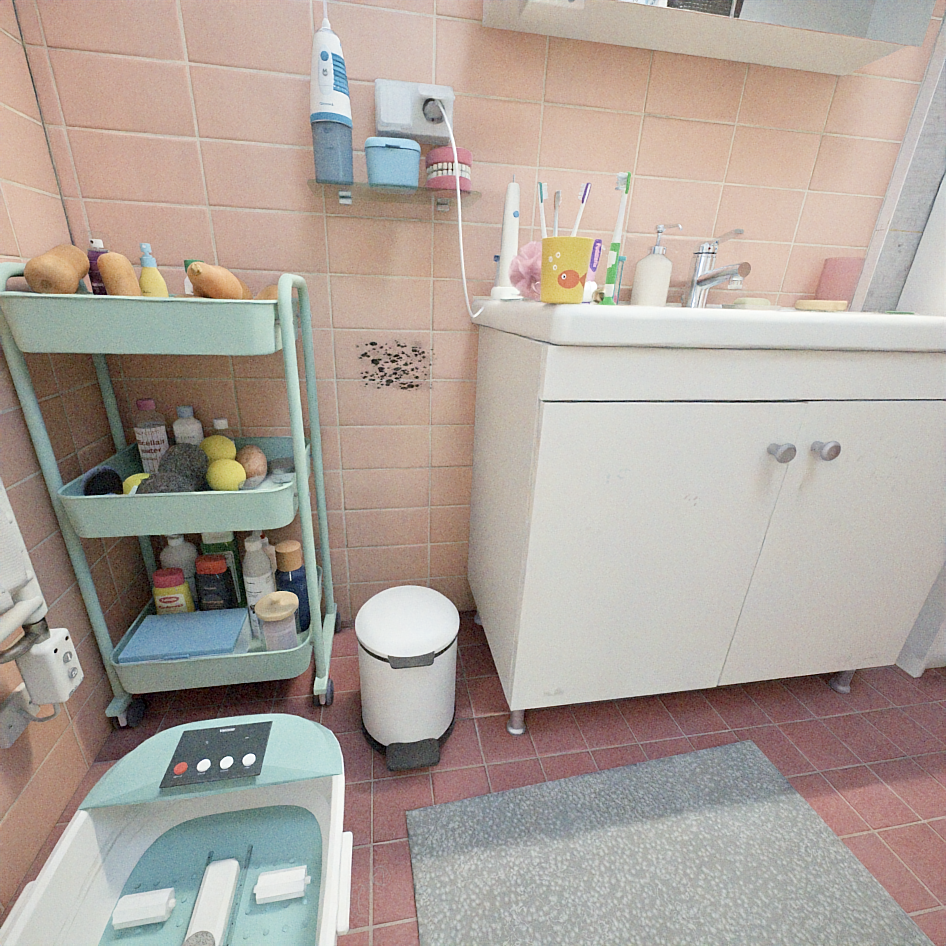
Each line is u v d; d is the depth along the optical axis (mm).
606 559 731
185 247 838
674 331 600
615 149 897
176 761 625
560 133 872
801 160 962
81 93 739
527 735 901
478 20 790
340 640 1129
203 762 621
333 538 1103
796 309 976
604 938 613
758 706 987
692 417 663
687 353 625
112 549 899
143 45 730
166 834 691
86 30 713
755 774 835
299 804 736
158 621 893
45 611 600
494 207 899
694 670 863
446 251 913
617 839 726
